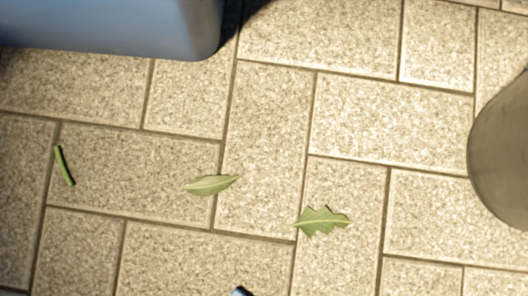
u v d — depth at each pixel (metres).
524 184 0.391
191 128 0.550
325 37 0.567
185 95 0.556
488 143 0.462
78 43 0.524
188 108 0.554
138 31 0.466
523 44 0.567
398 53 0.570
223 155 0.550
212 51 0.551
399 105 0.554
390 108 0.553
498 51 0.566
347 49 0.565
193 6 0.412
